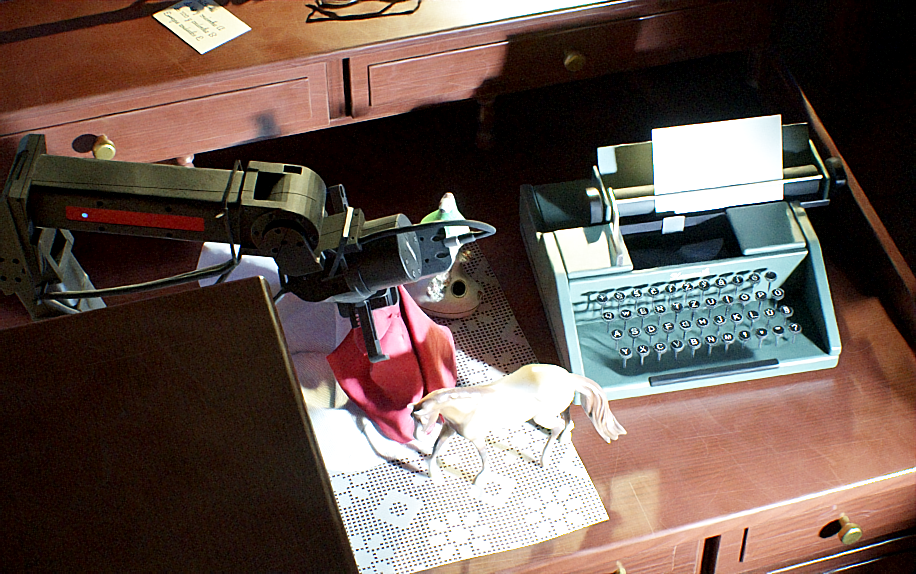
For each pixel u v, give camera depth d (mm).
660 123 2301
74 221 1586
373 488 1884
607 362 1967
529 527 1844
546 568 1820
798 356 1970
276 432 1228
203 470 1204
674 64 2387
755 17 2215
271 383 1260
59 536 1165
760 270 1997
